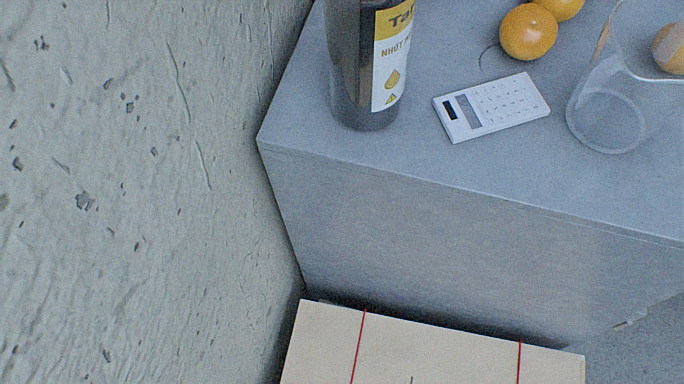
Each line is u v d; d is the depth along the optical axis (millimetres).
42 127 266
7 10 226
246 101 547
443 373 902
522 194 516
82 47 281
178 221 456
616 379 1215
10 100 241
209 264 557
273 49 590
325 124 562
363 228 703
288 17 613
